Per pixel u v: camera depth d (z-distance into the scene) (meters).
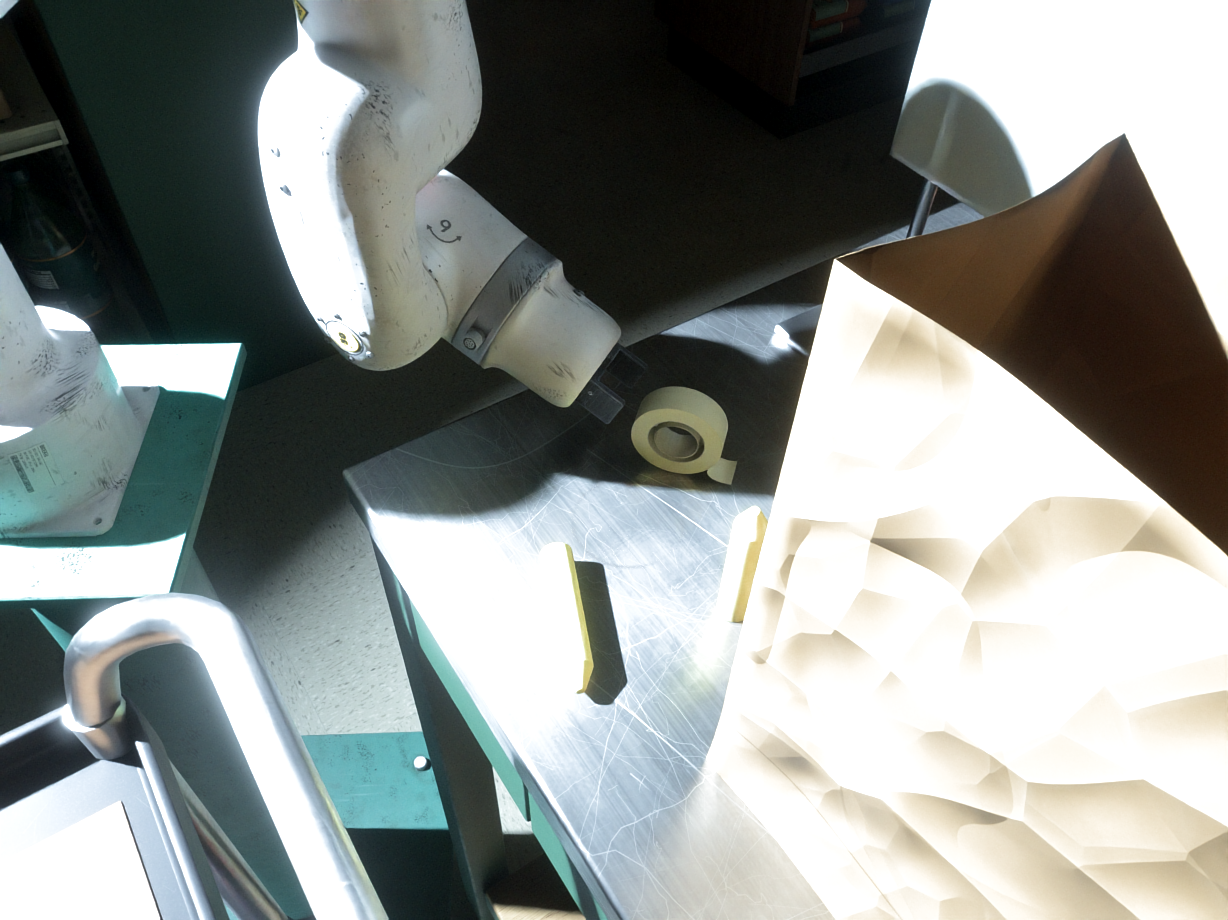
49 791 0.447
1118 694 0.227
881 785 0.353
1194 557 0.195
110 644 0.406
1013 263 0.287
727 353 0.665
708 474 0.587
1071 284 0.326
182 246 1.555
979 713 0.279
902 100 2.559
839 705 0.355
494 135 2.408
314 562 1.560
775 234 2.161
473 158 2.339
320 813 0.355
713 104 2.527
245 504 1.635
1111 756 0.238
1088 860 0.264
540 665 0.505
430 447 0.603
